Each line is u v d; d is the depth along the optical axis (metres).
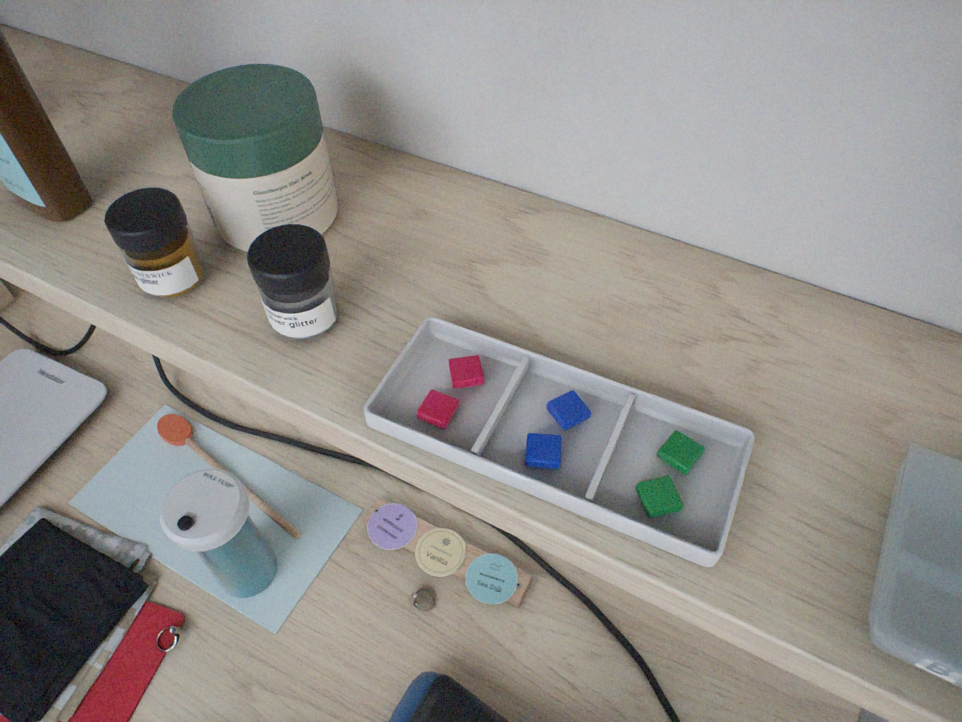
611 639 0.607
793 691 0.577
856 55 0.262
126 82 0.473
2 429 0.735
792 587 0.249
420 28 0.351
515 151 0.377
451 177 0.400
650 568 0.254
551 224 0.373
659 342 0.321
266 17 0.396
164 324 0.334
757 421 0.293
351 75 0.396
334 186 0.370
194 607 0.632
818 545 0.258
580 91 0.331
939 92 0.257
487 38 0.336
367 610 0.627
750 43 0.278
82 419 0.743
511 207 0.382
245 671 0.597
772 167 0.311
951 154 0.270
